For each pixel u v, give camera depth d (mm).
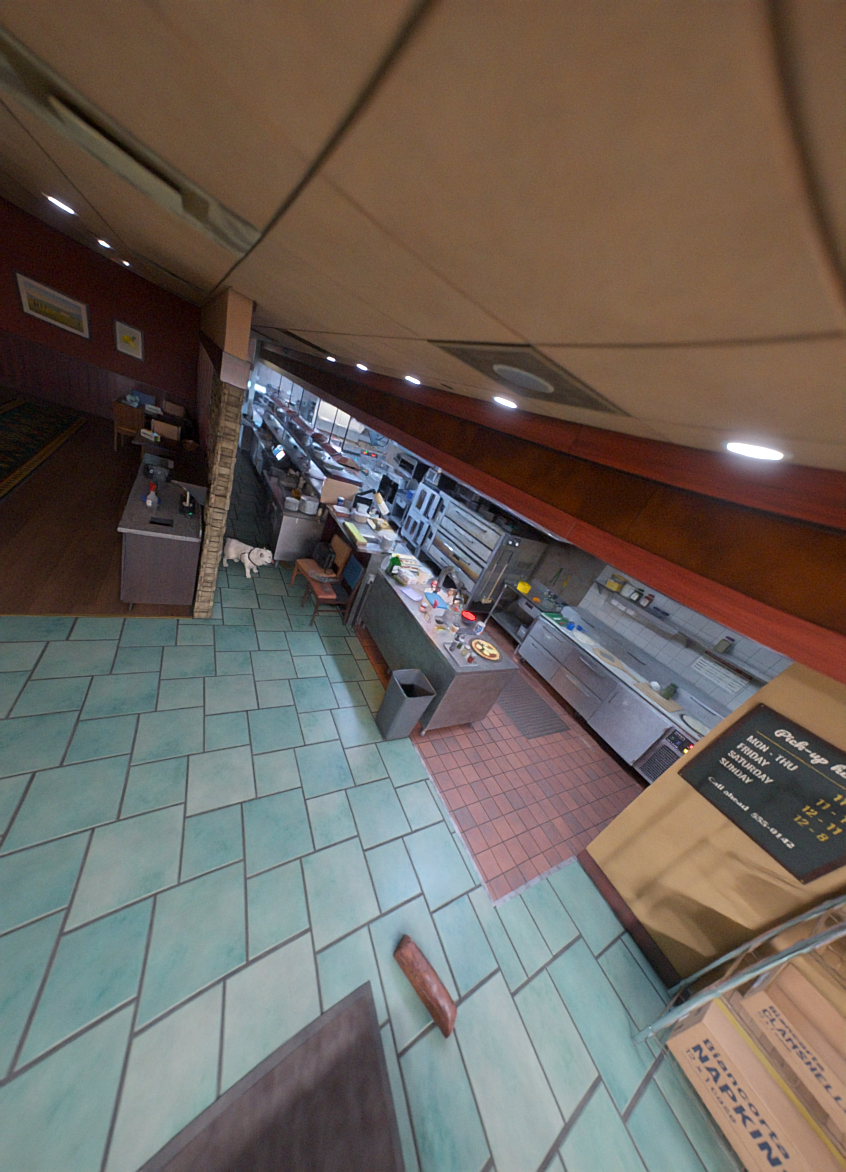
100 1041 1637
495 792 3255
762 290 503
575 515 1853
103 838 2090
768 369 682
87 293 7532
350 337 2222
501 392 1872
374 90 463
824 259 444
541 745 4046
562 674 4817
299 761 2825
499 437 2351
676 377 836
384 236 748
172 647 3358
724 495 1348
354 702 3566
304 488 6229
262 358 10384
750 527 1315
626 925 2721
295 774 2726
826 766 2031
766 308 533
